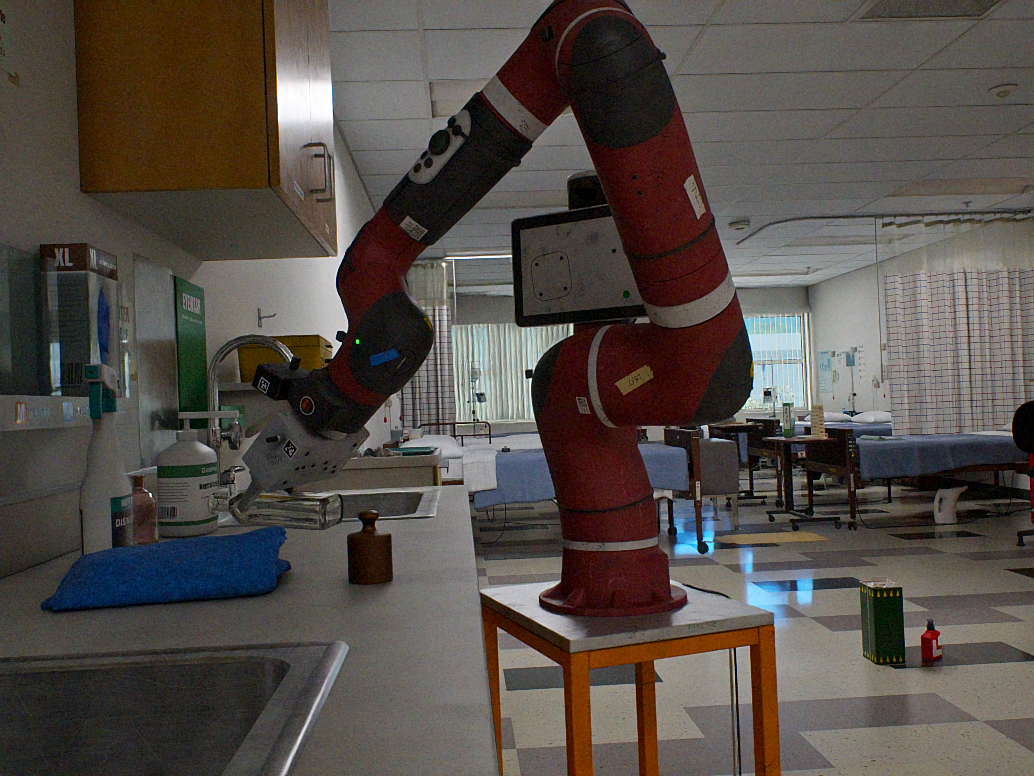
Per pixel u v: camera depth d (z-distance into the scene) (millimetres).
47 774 746
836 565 5936
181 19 1581
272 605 973
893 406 8558
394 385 1133
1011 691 3369
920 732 3004
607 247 1313
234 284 2648
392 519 1679
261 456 1171
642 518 1295
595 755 2920
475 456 6534
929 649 3800
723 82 4781
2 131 1304
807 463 8269
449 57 4287
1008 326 8558
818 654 3942
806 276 12938
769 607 4845
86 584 999
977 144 6214
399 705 629
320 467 1223
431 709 618
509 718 3295
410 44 4115
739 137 5814
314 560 1256
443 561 1206
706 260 1041
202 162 1579
